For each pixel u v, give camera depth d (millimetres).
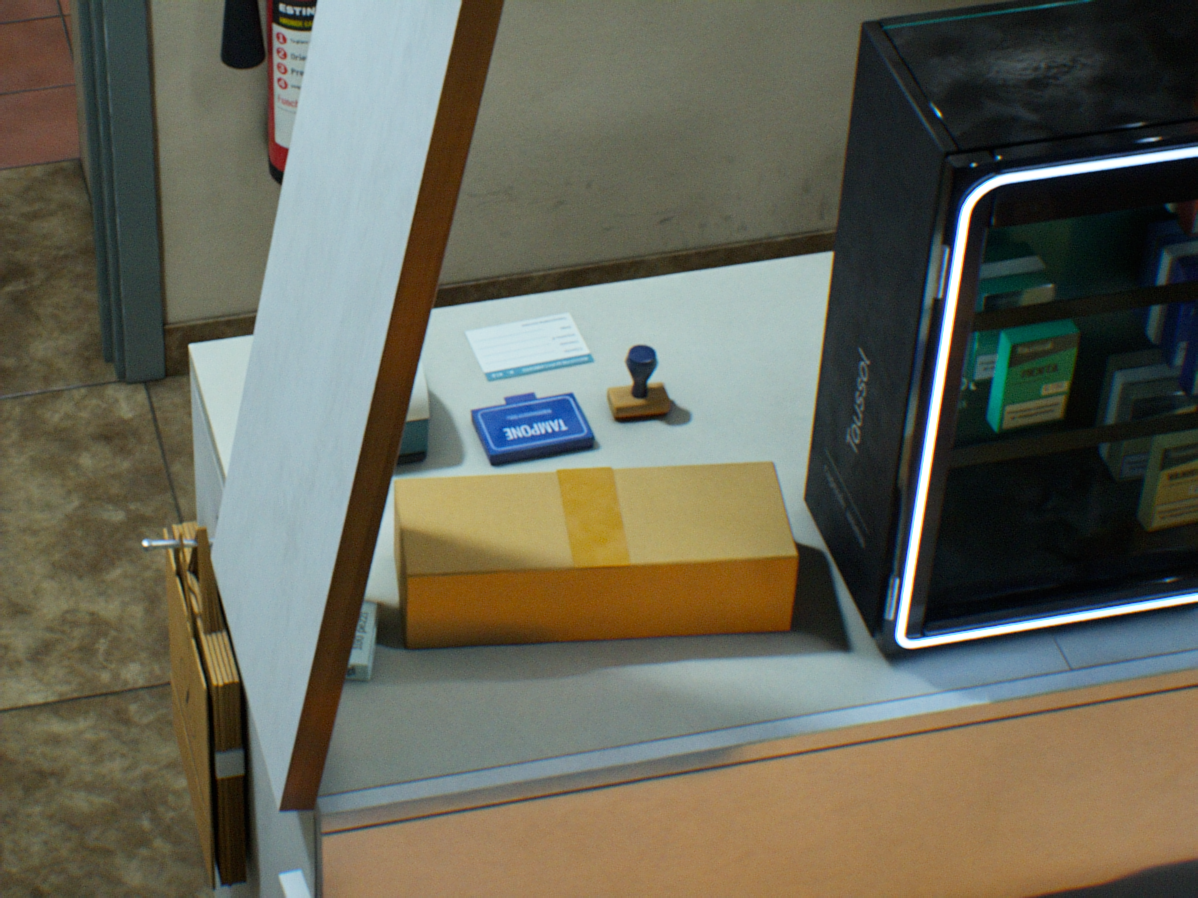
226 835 3006
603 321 2974
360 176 2256
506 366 2923
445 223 2140
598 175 4408
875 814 2643
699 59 4315
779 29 4312
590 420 2863
